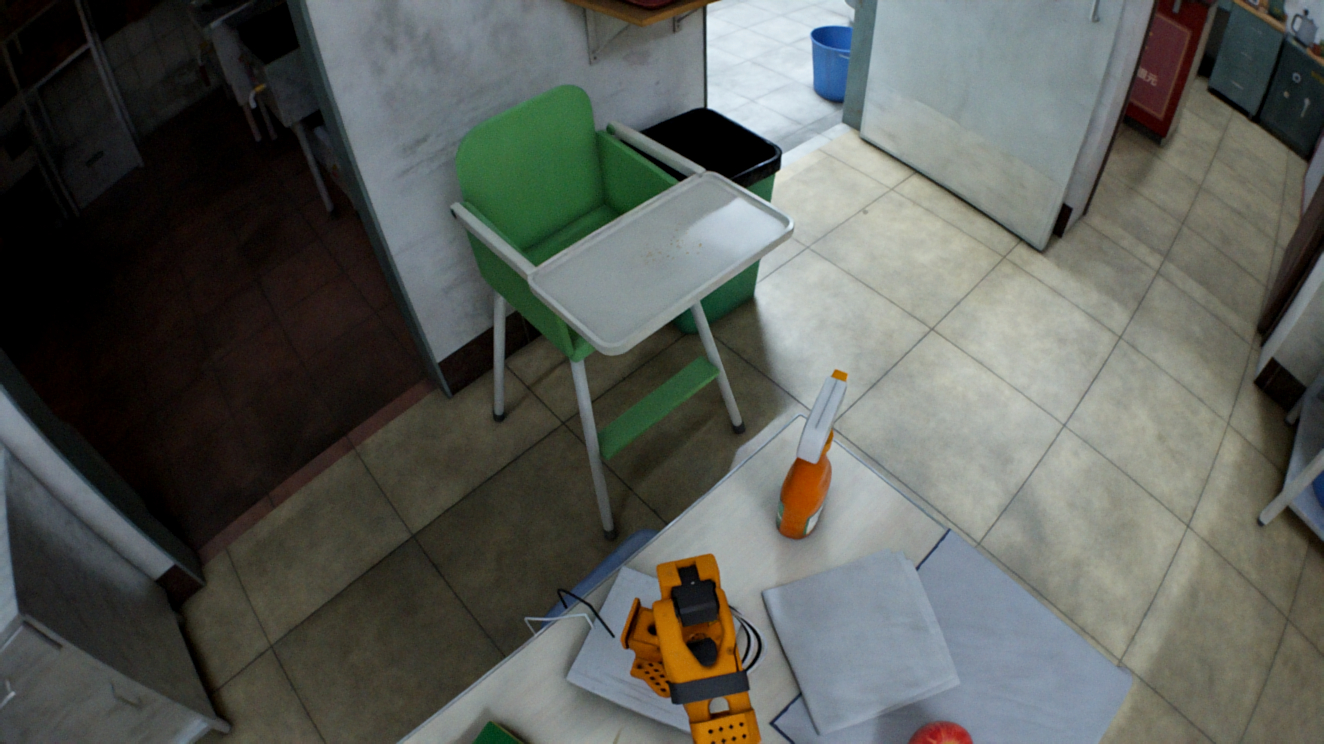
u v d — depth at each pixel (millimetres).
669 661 521
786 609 792
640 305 1060
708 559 564
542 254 1430
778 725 712
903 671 738
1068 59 1706
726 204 1206
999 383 1894
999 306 2080
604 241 1153
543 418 1856
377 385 1938
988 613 778
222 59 2404
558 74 1501
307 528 1652
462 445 1808
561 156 1348
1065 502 1651
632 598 793
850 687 731
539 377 1941
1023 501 1661
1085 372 1912
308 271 2274
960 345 1982
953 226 2318
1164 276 2186
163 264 2397
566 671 756
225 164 2854
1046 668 727
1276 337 1806
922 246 2250
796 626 779
